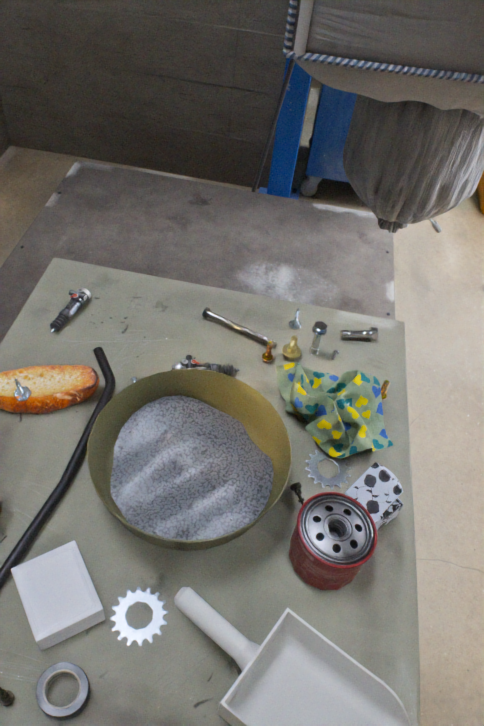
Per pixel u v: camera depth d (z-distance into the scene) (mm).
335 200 2611
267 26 2119
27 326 1013
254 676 679
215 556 772
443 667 1338
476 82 951
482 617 1425
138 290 1103
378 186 1493
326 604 746
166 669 677
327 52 924
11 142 2634
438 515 1603
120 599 722
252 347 1034
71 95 2429
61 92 2425
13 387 882
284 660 694
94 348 994
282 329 1072
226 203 2367
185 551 773
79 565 709
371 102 1397
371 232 2332
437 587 1467
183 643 698
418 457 1725
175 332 1039
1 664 661
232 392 860
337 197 2629
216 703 658
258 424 852
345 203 2603
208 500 764
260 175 2402
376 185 1491
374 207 1579
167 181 2429
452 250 2443
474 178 1482
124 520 685
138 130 2499
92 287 1095
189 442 818
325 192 2647
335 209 2417
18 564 740
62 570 702
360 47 913
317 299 2030
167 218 2257
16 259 2009
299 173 2735
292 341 993
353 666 643
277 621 726
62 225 2160
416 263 2359
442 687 1308
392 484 772
